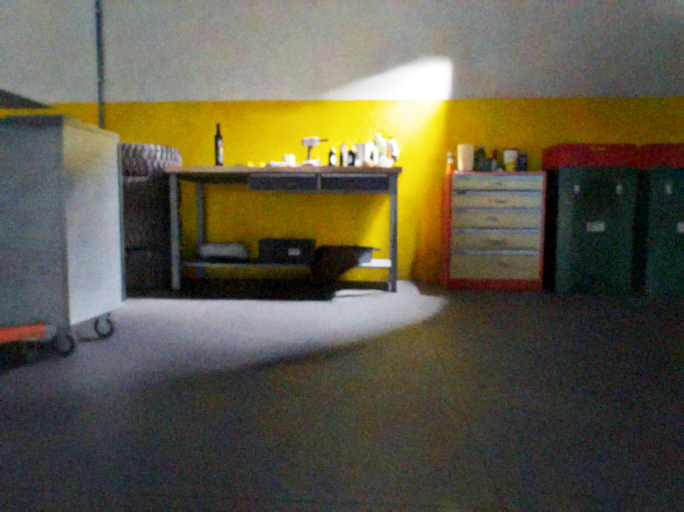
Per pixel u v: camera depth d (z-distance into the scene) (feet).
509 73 13.386
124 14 13.936
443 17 13.385
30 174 6.226
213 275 14.347
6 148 6.220
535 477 3.627
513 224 12.082
